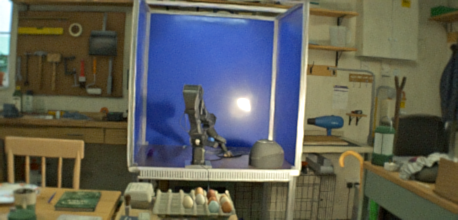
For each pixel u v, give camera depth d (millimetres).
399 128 2043
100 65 3151
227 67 2660
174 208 1460
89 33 3118
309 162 3207
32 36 3053
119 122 2734
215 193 1666
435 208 1251
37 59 3074
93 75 3149
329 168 2949
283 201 3473
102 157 3235
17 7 3038
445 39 3572
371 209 2023
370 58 3480
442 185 1259
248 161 2154
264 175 2014
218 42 2638
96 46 3089
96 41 3092
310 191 3501
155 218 1406
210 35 2627
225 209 1442
